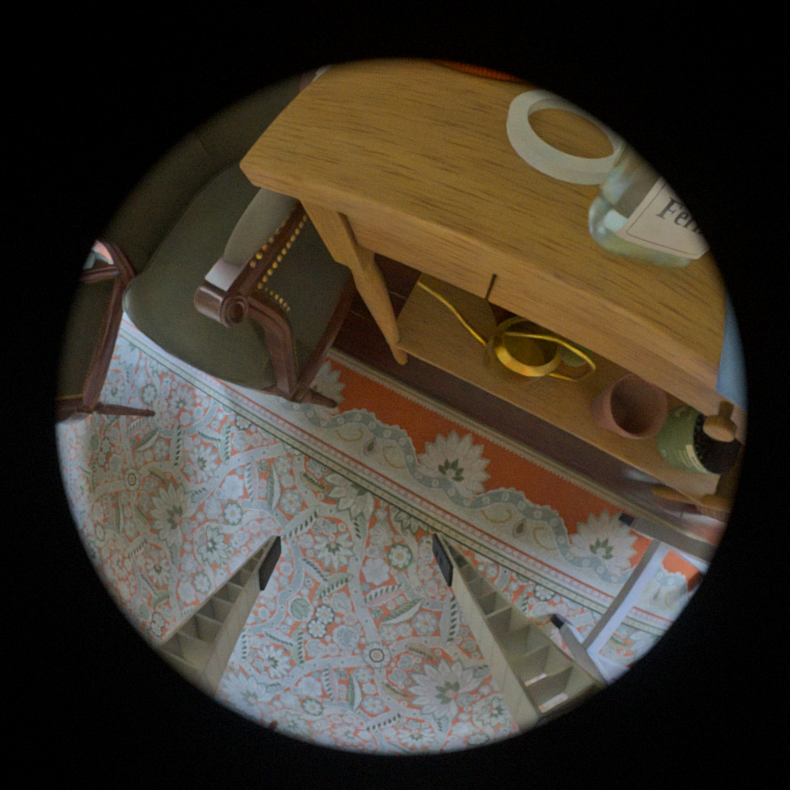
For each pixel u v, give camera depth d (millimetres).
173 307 599
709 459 615
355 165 216
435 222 203
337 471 959
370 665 883
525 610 850
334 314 671
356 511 939
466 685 842
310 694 892
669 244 154
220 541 981
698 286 177
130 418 1076
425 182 207
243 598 101
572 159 184
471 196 202
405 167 211
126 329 1125
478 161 205
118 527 1039
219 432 1021
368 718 861
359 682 880
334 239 342
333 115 225
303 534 951
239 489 991
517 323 640
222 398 1033
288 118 231
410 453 938
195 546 991
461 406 940
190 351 600
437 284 760
